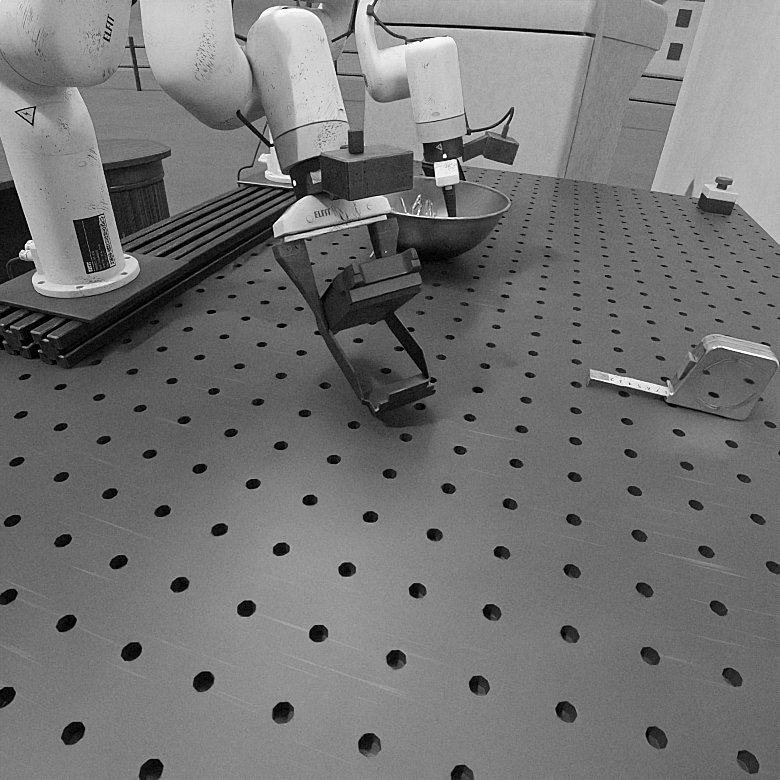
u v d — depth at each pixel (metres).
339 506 0.403
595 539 0.386
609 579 0.356
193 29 0.379
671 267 0.879
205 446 0.452
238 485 0.416
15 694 0.272
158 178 1.956
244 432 0.470
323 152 0.414
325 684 0.290
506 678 0.297
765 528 0.399
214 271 0.763
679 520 0.404
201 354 0.576
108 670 0.288
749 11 1.694
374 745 0.275
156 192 1.972
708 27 2.169
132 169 1.826
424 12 1.552
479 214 0.882
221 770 0.251
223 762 0.254
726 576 0.360
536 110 1.457
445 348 0.610
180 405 0.498
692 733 0.272
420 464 0.446
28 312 0.561
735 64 1.772
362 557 0.364
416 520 0.394
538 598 0.343
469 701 0.286
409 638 0.316
